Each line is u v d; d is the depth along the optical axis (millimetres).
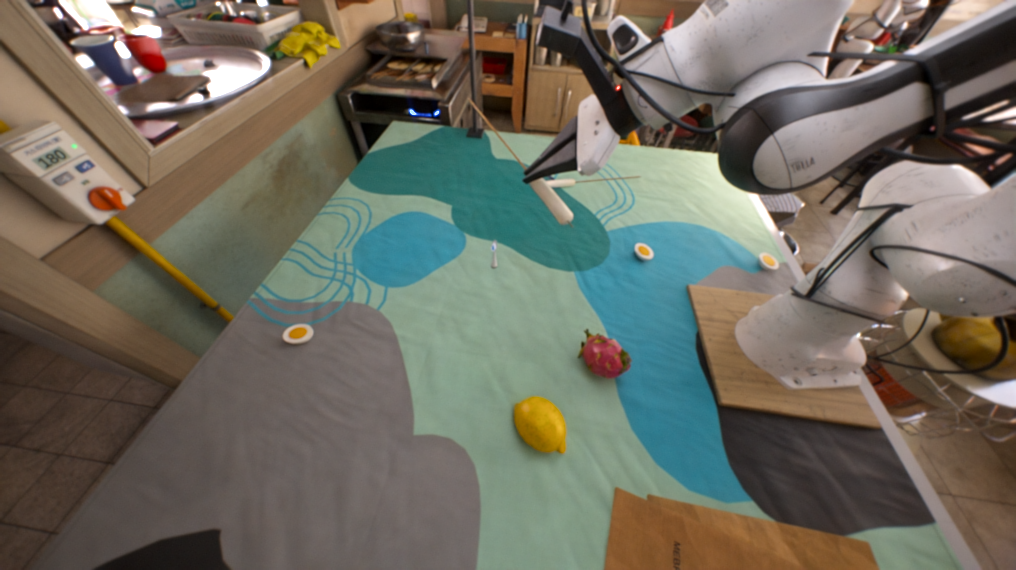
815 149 268
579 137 429
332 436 548
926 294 375
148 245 761
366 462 525
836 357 571
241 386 597
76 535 456
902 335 1087
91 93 655
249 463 519
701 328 696
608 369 564
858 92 248
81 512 473
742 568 455
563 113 2747
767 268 814
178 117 872
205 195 909
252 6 1359
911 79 235
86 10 4136
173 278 864
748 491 517
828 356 568
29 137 539
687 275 810
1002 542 1126
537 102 2708
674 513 492
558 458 538
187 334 918
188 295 908
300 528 469
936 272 361
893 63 243
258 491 496
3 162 539
